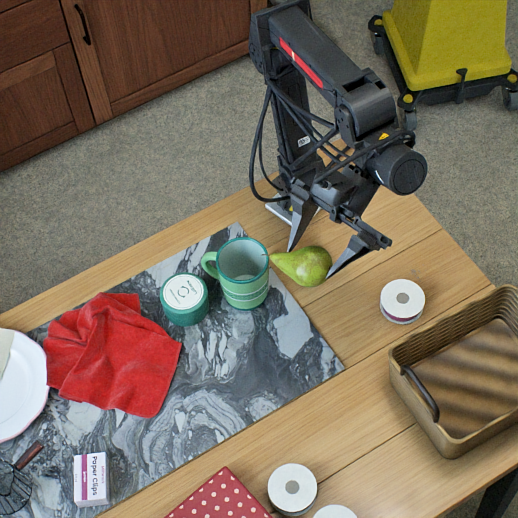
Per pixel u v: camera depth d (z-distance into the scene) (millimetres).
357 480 1487
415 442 1516
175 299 1612
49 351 1623
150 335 1626
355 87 1301
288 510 1442
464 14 2590
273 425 1542
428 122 2834
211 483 1466
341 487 1482
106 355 1615
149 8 2561
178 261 1715
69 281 1706
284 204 1723
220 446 1527
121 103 2763
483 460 1495
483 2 2571
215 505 1447
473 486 1473
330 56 1326
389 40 2858
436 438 1469
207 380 1587
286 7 1401
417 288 1638
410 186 1271
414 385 1561
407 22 2736
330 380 1580
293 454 1514
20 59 2441
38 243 2665
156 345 1614
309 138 1589
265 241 1733
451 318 1528
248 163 2783
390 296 1632
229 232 1744
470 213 2653
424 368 1576
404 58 2772
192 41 2744
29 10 2344
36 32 2405
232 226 1751
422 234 1726
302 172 1622
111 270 1715
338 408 1553
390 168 1245
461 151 2771
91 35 2513
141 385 1585
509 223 2629
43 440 1543
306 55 1335
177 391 1579
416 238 1722
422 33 2630
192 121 2878
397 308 1619
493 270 2551
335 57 1324
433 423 1439
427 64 2704
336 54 1328
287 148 1587
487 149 2770
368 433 1527
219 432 1537
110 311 1635
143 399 1571
